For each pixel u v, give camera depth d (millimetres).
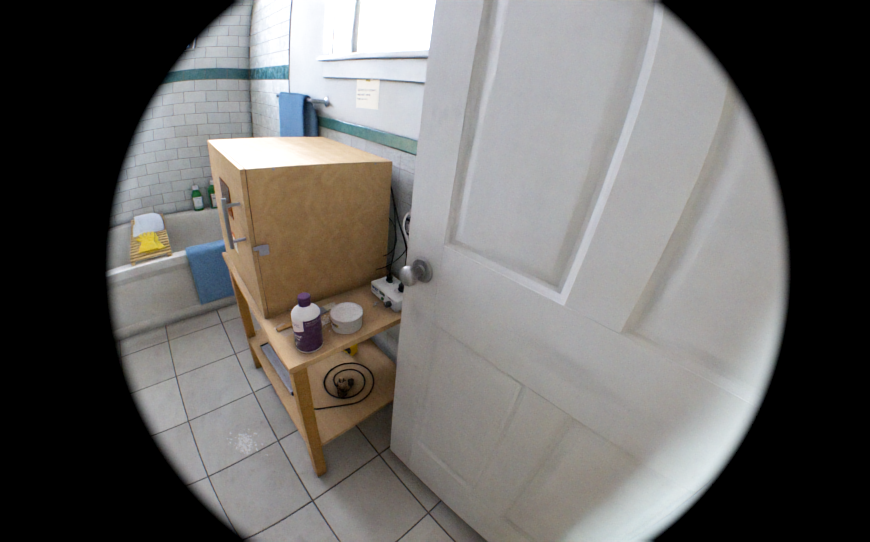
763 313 321
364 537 904
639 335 447
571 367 536
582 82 391
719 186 327
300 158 807
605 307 465
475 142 535
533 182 485
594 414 531
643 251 406
